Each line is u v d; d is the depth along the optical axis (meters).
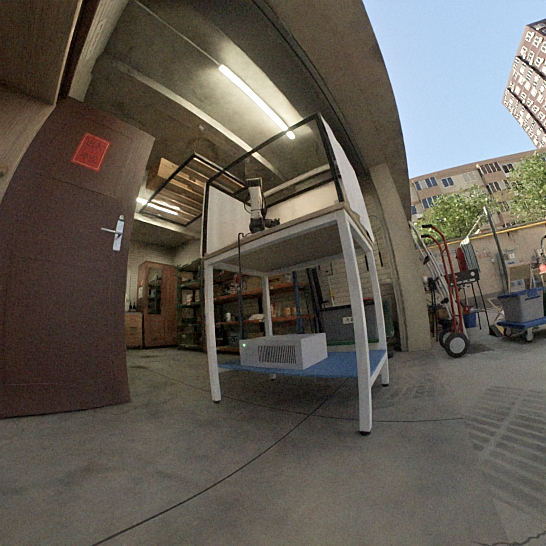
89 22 0.354
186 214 2.630
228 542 0.198
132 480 0.332
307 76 1.114
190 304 3.628
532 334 0.829
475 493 0.183
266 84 1.447
